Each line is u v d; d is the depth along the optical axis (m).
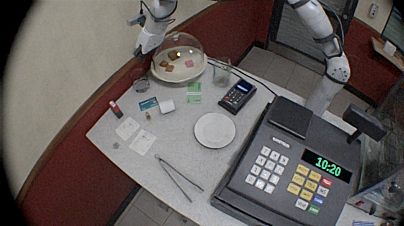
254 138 0.562
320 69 2.272
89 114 0.748
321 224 0.440
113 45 0.705
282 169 0.514
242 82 0.867
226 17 1.488
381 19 1.236
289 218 0.476
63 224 0.737
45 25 0.372
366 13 1.330
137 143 0.738
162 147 0.733
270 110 0.602
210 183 0.659
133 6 0.680
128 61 0.828
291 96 0.893
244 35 2.081
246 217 0.499
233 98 0.820
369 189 0.451
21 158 0.438
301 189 0.490
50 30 0.401
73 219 0.819
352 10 1.428
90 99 0.712
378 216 0.512
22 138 0.431
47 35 0.399
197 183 0.658
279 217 0.493
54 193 0.650
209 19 1.281
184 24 1.057
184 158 0.710
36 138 0.501
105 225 1.180
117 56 0.757
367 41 1.556
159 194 0.629
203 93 0.888
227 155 0.721
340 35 1.756
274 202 0.489
